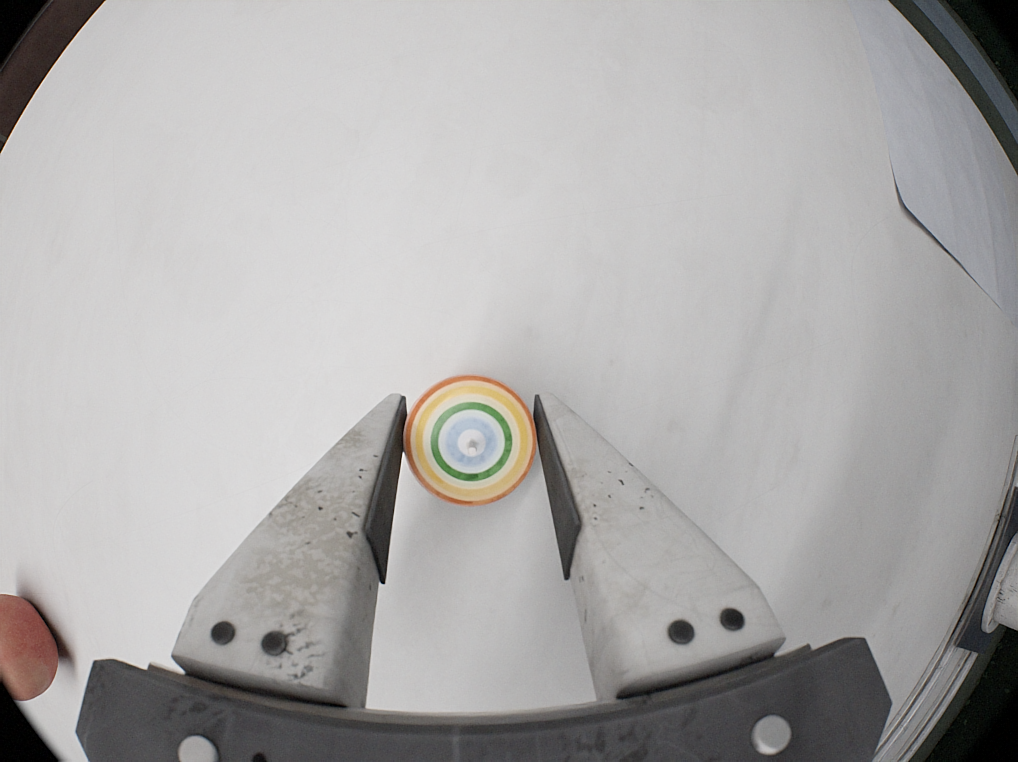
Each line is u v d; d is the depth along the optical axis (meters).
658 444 0.190
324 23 0.175
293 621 0.055
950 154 0.235
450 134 0.182
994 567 0.209
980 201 0.241
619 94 0.192
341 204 0.176
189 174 0.167
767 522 0.197
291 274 0.173
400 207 0.179
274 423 0.172
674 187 0.194
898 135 0.222
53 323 0.154
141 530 0.160
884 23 0.235
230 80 0.169
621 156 0.191
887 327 0.211
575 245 0.188
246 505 0.169
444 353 0.181
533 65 0.187
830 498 0.203
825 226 0.206
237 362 0.170
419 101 0.181
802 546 0.200
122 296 0.161
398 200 0.179
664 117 0.195
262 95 0.171
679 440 0.192
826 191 0.207
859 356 0.207
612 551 0.075
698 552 0.073
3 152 0.139
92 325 0.158
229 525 0.168
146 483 0.162
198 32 0.165
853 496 0.206
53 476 0.151
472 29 0.184
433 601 0.178
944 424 0.220
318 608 0.058
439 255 0.181
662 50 0.196
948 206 0.228
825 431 0.203
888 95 0.224
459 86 0.183
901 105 0.226
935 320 0.220
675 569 0.069
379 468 0.098
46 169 0.150
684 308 0.193
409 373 0.179
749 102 0.202
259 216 0.172
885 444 0.210
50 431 0.152
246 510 0.169
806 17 0.215
